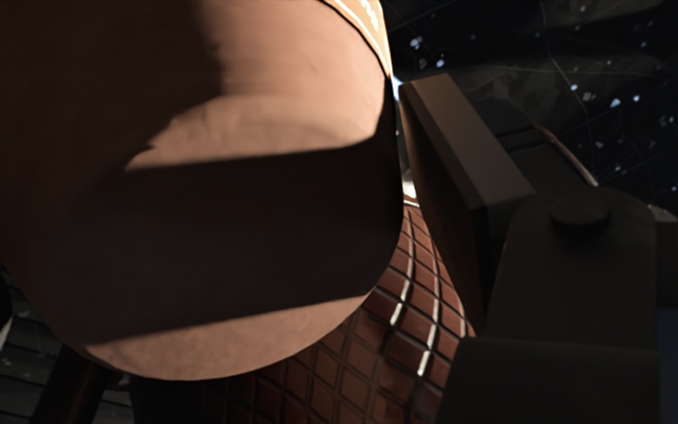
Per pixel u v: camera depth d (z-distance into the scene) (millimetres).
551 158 85
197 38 76
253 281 86
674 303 62
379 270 93
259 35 78
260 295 88
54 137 74
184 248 79
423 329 125
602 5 158
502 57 157
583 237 63
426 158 93
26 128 76
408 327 125
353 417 112
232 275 84
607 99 176
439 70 153
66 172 72
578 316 56
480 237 74
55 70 76
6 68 80
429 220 105
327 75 80
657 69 175
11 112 78
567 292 58
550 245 64
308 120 76
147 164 71
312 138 76
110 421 184
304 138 76
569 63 165
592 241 63
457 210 80
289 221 82
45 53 77
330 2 88
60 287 77
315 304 92
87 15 78
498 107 98
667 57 174
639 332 53
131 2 78
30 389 168
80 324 81
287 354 96
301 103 75
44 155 74
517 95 165
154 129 71
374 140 82
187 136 71
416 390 114
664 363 65
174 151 72
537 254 63
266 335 93
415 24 144
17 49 79
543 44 159
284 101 74
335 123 78
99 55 75
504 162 78
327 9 88
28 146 75
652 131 189
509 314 58
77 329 81
